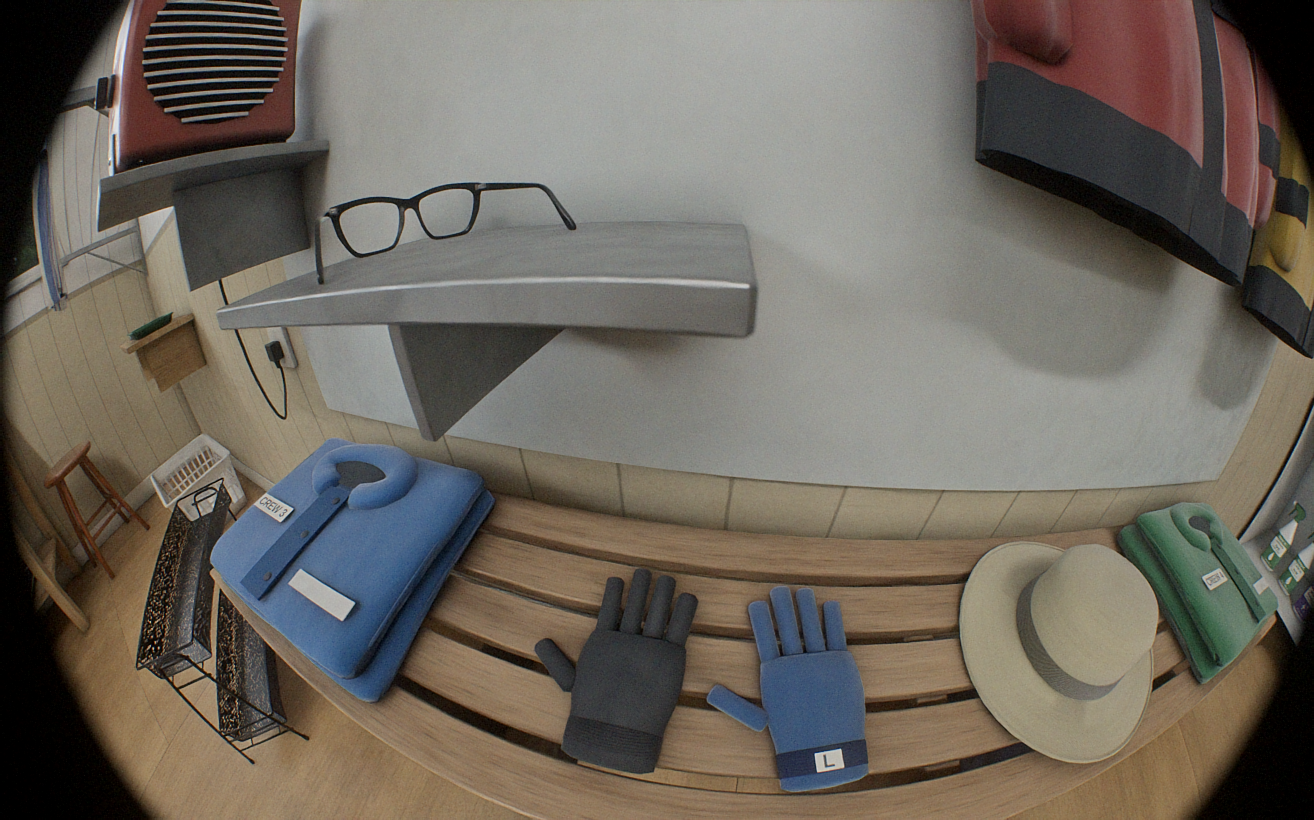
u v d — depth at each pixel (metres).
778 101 0.233
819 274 0.293
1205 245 0.080
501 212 0.310
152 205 0.122
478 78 0.248
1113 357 0.248
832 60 0.207
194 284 0.196
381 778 0.323
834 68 0.210
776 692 0.248
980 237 0.245
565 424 0.414
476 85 0.251
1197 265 0.132
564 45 0.229
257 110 0.178
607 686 0.251
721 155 0.262
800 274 0.296
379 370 0.436
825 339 0.319
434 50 0.232
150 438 0.665
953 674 0.242
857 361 0.322
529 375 0.391
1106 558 0.214
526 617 0.324
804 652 0.294
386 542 0.306
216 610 0.447
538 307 0.095
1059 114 0.110
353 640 0.212
